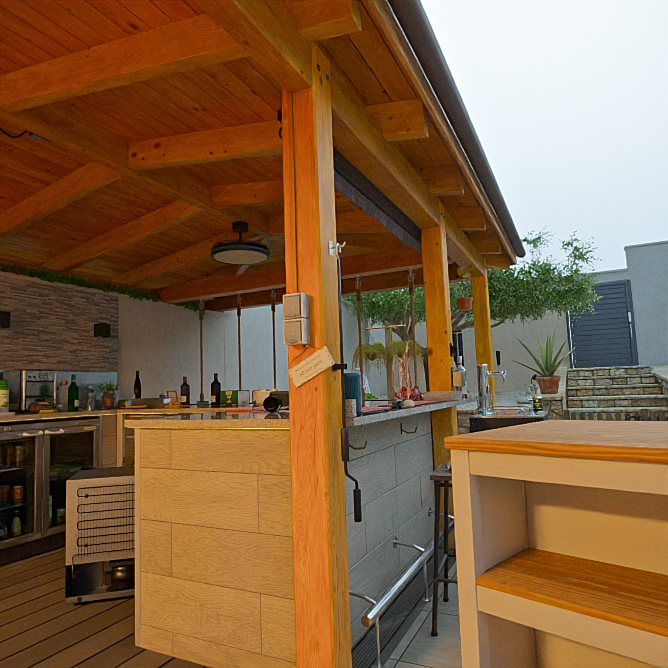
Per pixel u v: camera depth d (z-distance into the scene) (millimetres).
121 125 2923
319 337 1642
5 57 2283
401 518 2592
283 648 1723
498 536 1259
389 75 2146
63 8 1892
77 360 4518
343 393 1669
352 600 2000
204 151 2872
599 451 966
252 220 4375
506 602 1104
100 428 3745
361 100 2380
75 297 4551
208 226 4647
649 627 899
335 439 1663
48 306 4304
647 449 907
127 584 2507
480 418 3319
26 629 2197
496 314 9194
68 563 2424
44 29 2037
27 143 3022
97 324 4677
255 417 1953
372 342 10946
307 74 1692
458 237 3827
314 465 1613
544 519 1331
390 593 1935
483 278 4873
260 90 2377
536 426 1423
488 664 1162
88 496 2484
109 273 5376
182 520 1967
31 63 2314
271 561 1772
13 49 2206
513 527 1316
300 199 1717
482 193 3343
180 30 1896
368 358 7992
